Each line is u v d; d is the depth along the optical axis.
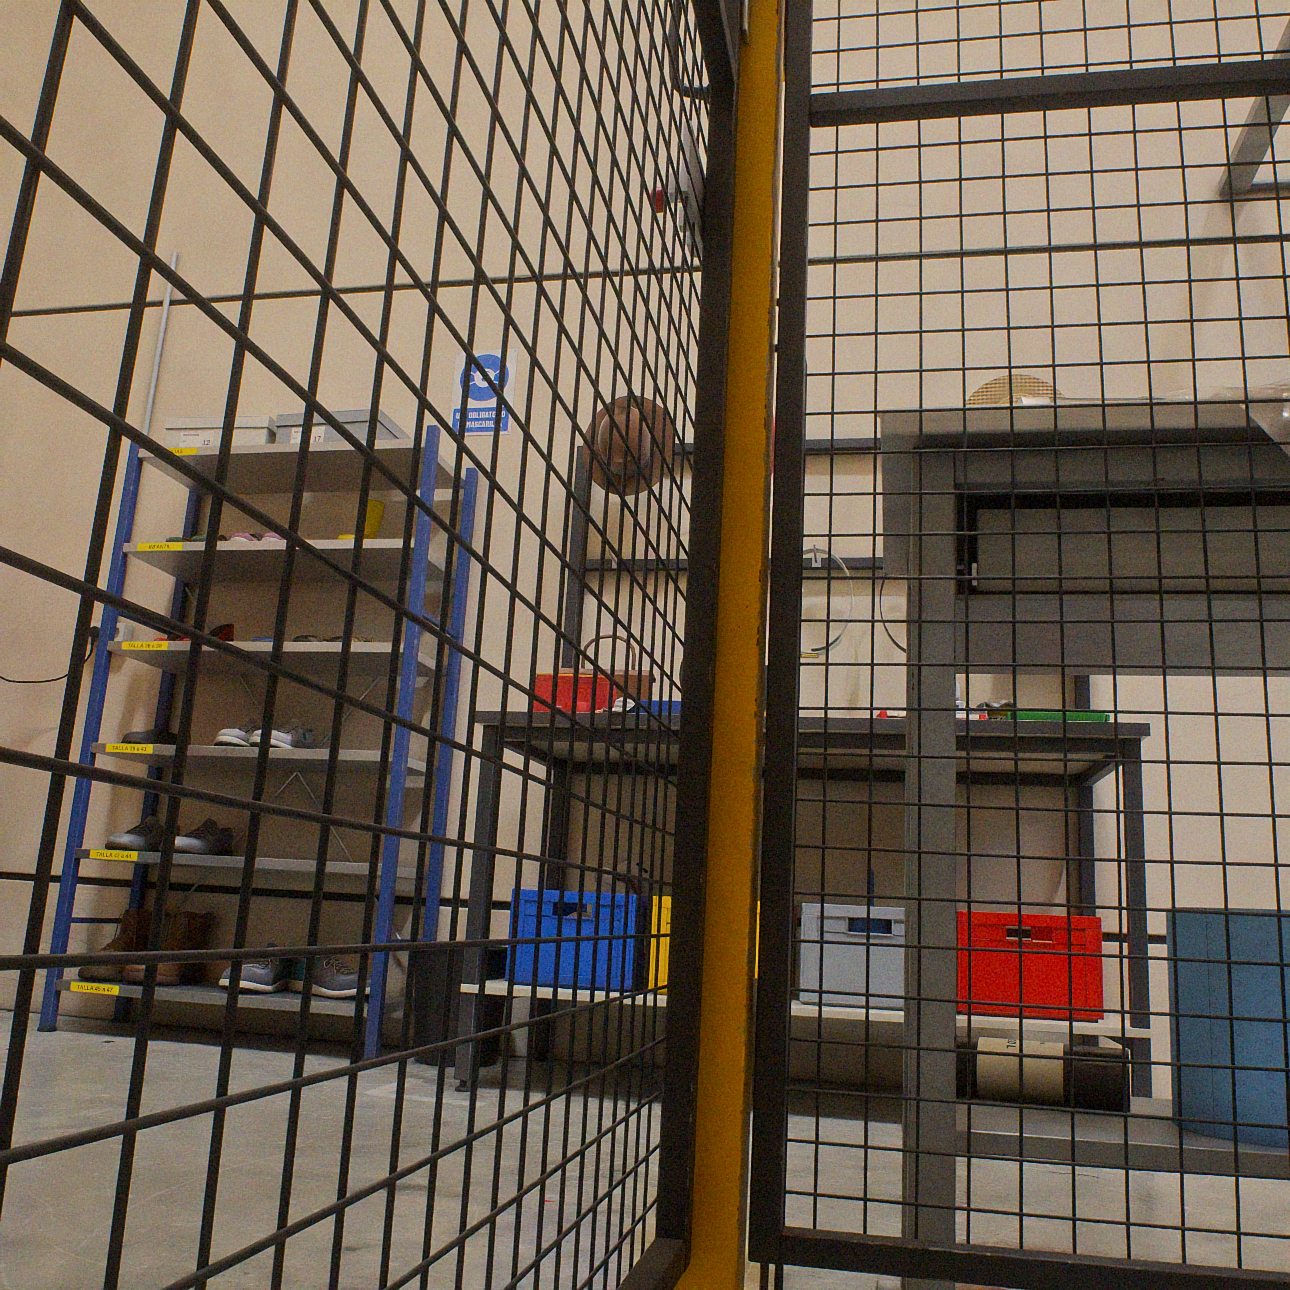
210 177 4.147
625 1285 0.751
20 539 3.952
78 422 4.015
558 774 3.340
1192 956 1.083
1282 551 1.123
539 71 3.968
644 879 0.825
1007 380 3.235
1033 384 3.218
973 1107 1.152
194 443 3.539
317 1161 1.818
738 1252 0.894
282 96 0.327
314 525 3.734
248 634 3.691
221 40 4.289
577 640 0.661
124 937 3.326
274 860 3.112
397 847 3.068
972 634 1.256
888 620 1.018
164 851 0.283
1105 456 1.016
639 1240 1.482
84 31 4.443
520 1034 3.236
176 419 3.563
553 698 0.614
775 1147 0.915
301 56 4.193
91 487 3.941
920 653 1.009
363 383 3.819
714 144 1.078
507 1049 0.539
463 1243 0.483
